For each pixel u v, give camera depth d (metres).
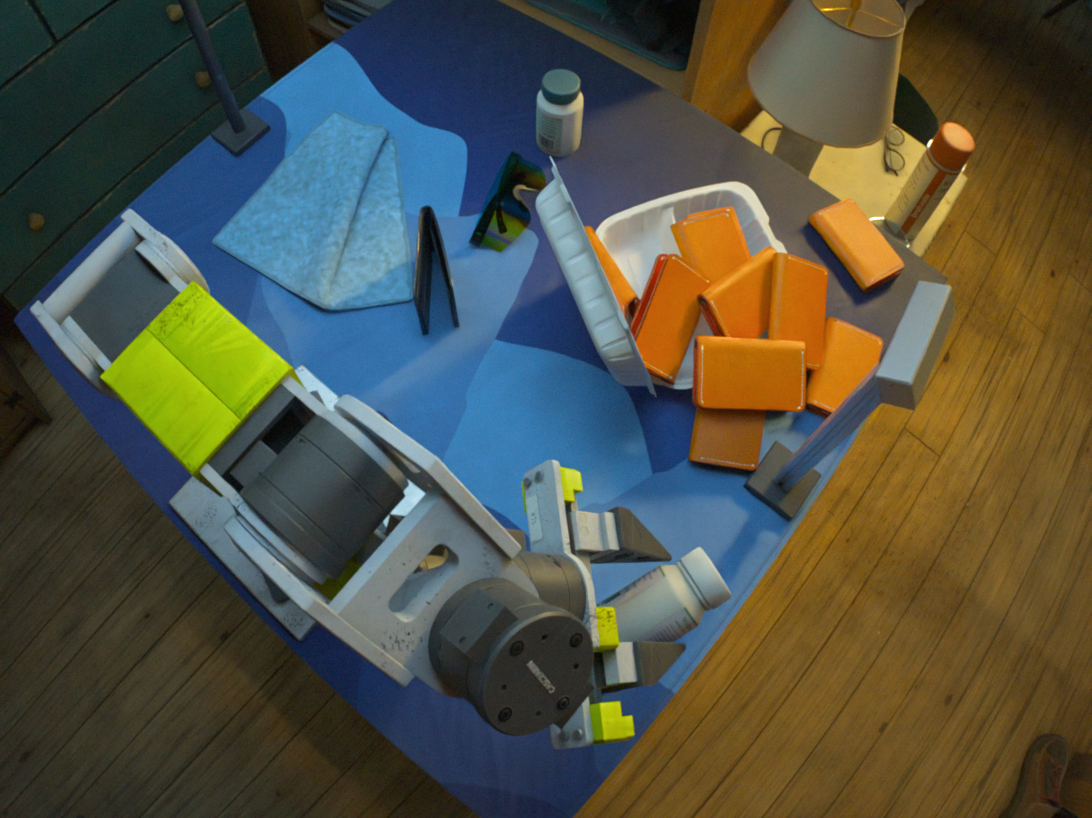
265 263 0.837
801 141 1.027
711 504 0.736
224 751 1.399
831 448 0.612
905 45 2.267
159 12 1.330
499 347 0.801
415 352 0.798
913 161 1.242
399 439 0.306
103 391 0.342
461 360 0.795
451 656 0.298
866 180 1.218
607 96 0.948
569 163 0.901
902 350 0.445
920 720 1.428
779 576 1.564
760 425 0.735
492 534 0.320
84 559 1.551
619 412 0.774
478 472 0.747
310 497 0.299
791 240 0.862
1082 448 1.680
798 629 1.518
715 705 1.458
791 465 0.683
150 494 0.732
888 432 1.696
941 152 0.975
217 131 0.912
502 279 0.834
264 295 0.825
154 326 0.337
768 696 1.463
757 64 0.944
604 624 0.395
